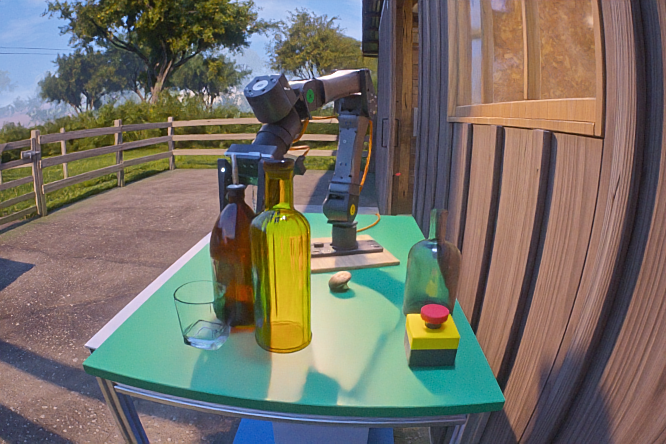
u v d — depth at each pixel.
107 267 2.878
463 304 1.117
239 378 0.470
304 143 16.347
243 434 1.074
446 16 1.333
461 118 1.193
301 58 24.208
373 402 0.432
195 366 0.486
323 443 1.020
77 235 3.665
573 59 1.398
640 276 0.333
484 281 0.934
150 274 2.813
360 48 25.784
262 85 0.568
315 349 0.549
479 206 1.017
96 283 2.558
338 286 0.735
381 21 4.789
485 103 1.049
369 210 5.014
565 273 0.525
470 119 1.087
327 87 0.702
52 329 1.848
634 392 0.299
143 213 4.668
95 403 1.338
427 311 0.511
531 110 0.711
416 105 4.488
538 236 0.629
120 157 6.400
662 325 0.278
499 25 1.398
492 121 0.888
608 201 0.390
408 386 0.462
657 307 0.293
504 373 0.717
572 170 0.513
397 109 4.387
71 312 2.087
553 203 0.580
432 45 1.668
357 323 0.627
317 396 0.443
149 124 7.318
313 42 23.658
